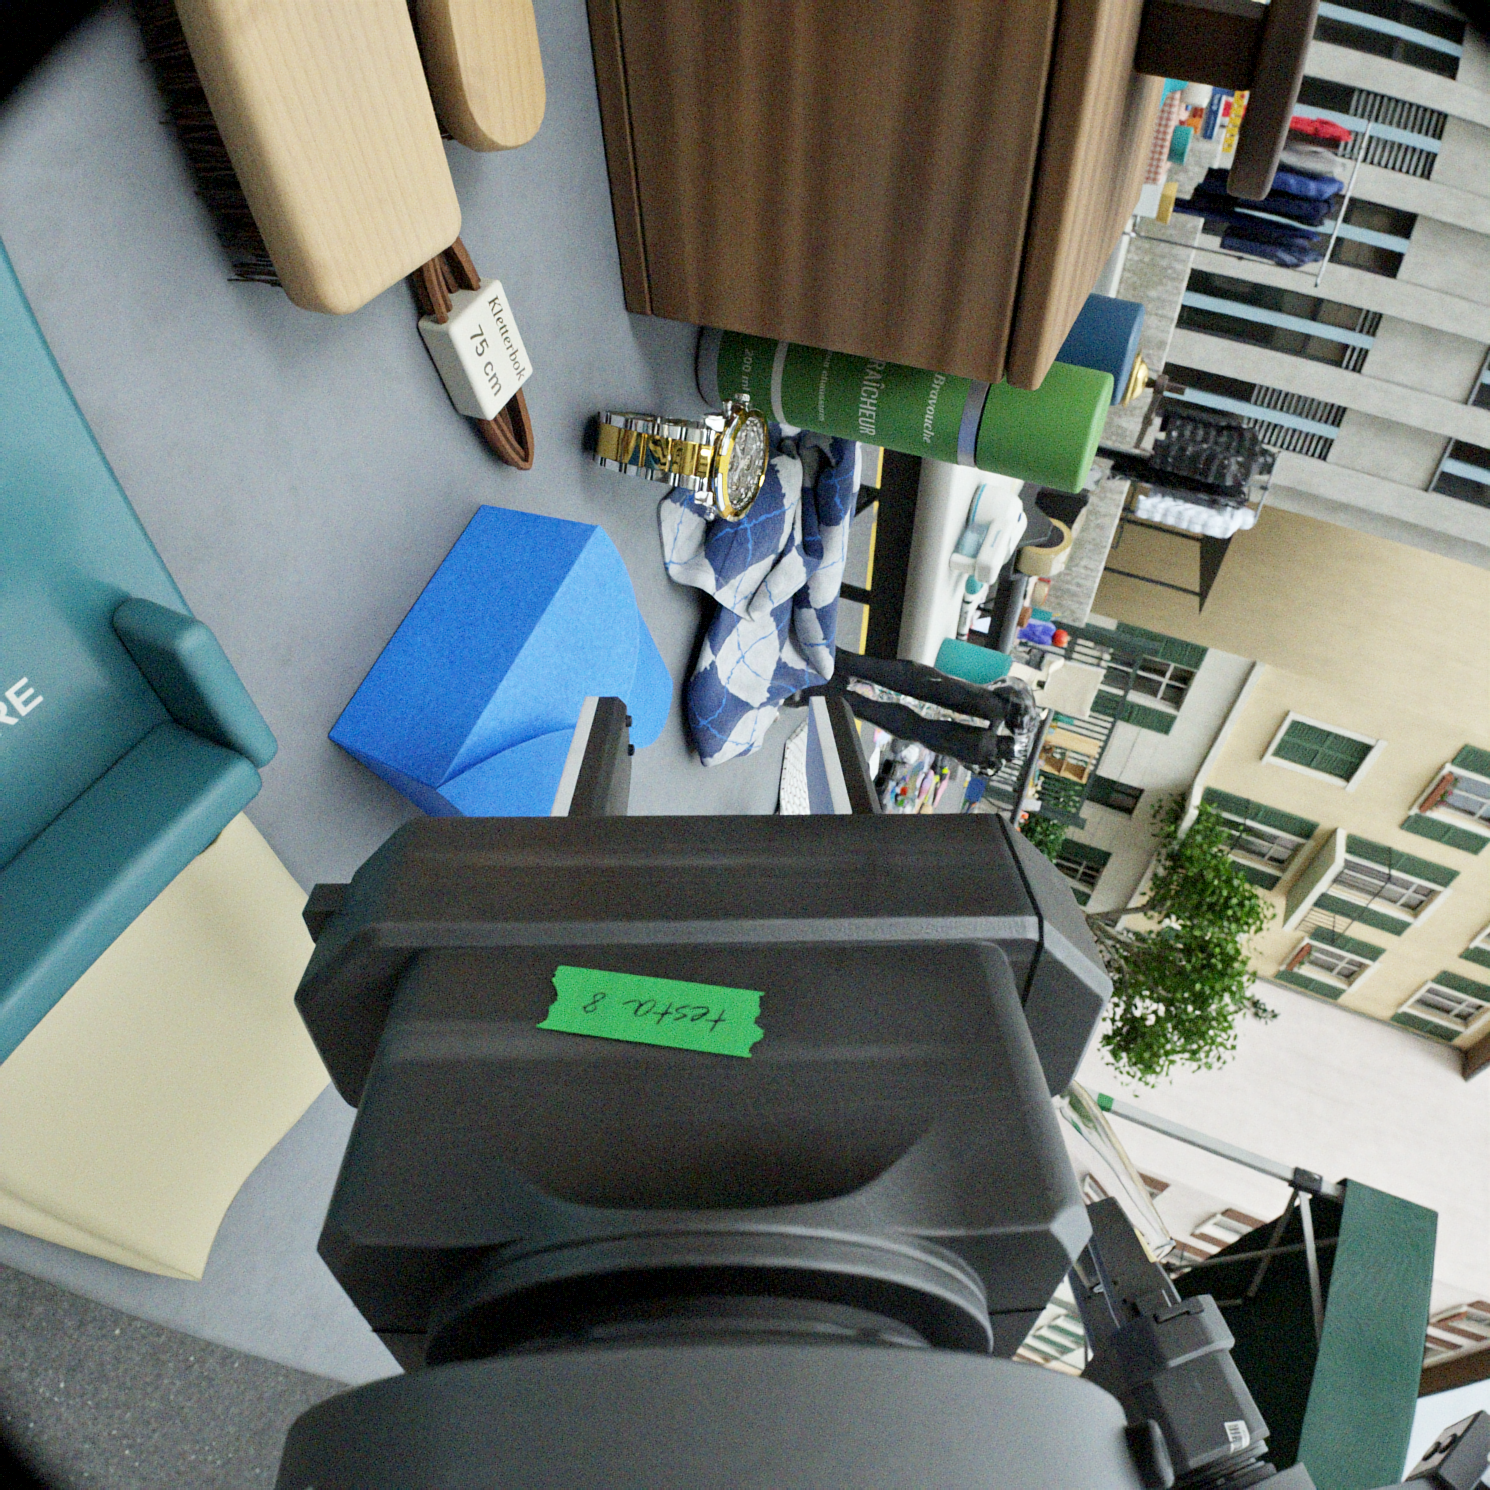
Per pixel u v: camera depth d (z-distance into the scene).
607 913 0.117
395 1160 0.091
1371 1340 1.730
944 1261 0.088
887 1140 0.095
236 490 0.213
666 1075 0.101
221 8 0.131
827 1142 0.094
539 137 0.262
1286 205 5.388
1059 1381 0.069
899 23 0.227
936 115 0.241
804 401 0.387
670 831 0.130
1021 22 0.214
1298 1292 2.451
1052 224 0.250
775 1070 0.102
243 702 0.191
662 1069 0.101
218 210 0.177
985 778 11.184
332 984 0.117
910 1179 0.091
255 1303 0.316
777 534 0.466
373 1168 0.090
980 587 1.219
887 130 0.250
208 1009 0.248
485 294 0.249
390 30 0.164
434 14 0.186
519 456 0.297
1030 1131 0.096
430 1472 0.057
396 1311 0.094
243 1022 0.263
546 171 0.271
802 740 0.756
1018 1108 0.099
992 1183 0.091
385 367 0.242
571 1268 0.078
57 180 0.146
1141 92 0.307
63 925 0.163
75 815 0.180
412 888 0.119
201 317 0.187
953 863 0.127
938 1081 0.101
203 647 0.176
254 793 0.196
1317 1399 1.668
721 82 0.259
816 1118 0.097
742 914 0.117
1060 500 1.576
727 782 0.628
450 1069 0.100
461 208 0.245
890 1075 0.102
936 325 0.289
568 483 0.342
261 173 0.158
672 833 0.130
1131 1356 0.368
